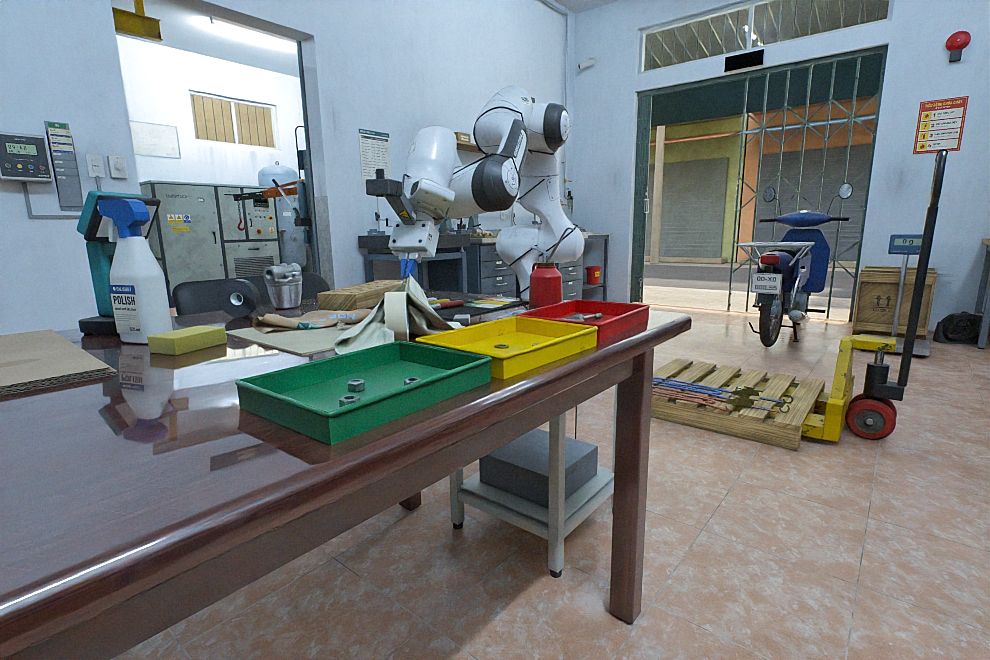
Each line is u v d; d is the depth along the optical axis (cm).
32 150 239.7
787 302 405.0
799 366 334.7
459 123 471.7
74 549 30.6
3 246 244.3
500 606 126.2
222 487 37.8
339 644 115.4
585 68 600.9
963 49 398.1
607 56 581.4
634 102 570.6
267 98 795.1
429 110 441.6
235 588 43.5
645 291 730.8
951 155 412.6
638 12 551.2
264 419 51.4
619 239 610.1
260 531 36.8
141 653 113.7
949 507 167.0
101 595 29.5
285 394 58.3
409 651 113.2
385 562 143.6
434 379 54.3
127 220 83.8
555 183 135.6
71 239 263.7
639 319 97.9
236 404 56.0
